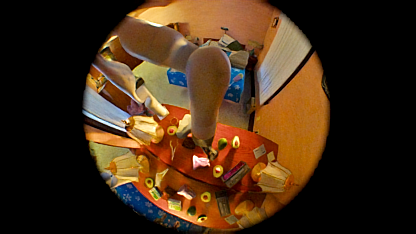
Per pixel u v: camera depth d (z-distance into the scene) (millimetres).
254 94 1549
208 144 212
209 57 73
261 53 1449
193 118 160
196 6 952
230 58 1223
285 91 580
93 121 150
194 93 109
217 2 765
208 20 1341
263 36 1188
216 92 110
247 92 1806
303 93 324
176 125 590
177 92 1805
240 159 463
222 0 682
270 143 497
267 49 1089
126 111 1017
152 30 50
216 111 152
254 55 1711
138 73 2489
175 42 72
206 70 81
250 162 444
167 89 1865
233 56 1239
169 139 535
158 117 621
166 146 508
